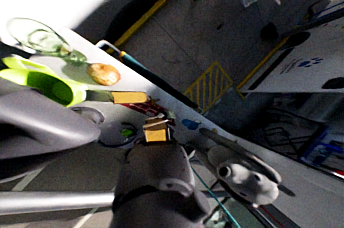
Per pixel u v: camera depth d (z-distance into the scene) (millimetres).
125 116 458
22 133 135
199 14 1115
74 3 456
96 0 522
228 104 1854
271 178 268
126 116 460
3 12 326
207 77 1460
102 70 322
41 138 134
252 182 255
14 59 205
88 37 675
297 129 2223
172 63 1189
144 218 64
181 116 587
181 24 1079
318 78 1139
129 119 471
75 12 489
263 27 1543
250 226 900
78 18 523
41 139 135
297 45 1791
